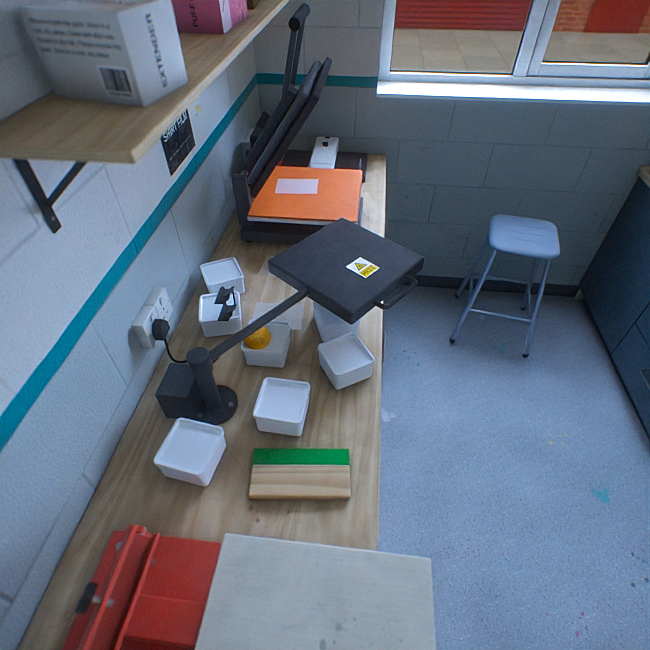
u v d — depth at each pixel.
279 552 0.764
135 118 0.625
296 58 1.322
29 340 0.712
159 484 0.935
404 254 1.205
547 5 1.770
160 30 0.653
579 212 2.217
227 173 1.636
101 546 0.846
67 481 0.837
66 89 0.679
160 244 1.143
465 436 1.946
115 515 0.888
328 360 1.095
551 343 2.343
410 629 0.683
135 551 0.734
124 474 0.951
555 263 2.455
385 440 1.934
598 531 1.655
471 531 1.657
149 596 0.733
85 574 0.812
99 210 0.871
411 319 2.479
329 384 1.122
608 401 2.076
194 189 1.338
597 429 1.968
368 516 0.885
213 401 1.034
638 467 1.838
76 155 0.558
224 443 0.975
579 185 2.116
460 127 1.984
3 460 0.677
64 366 0.802
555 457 1.872
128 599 0.693
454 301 2.586
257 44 1.836
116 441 1.002
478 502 1.736
